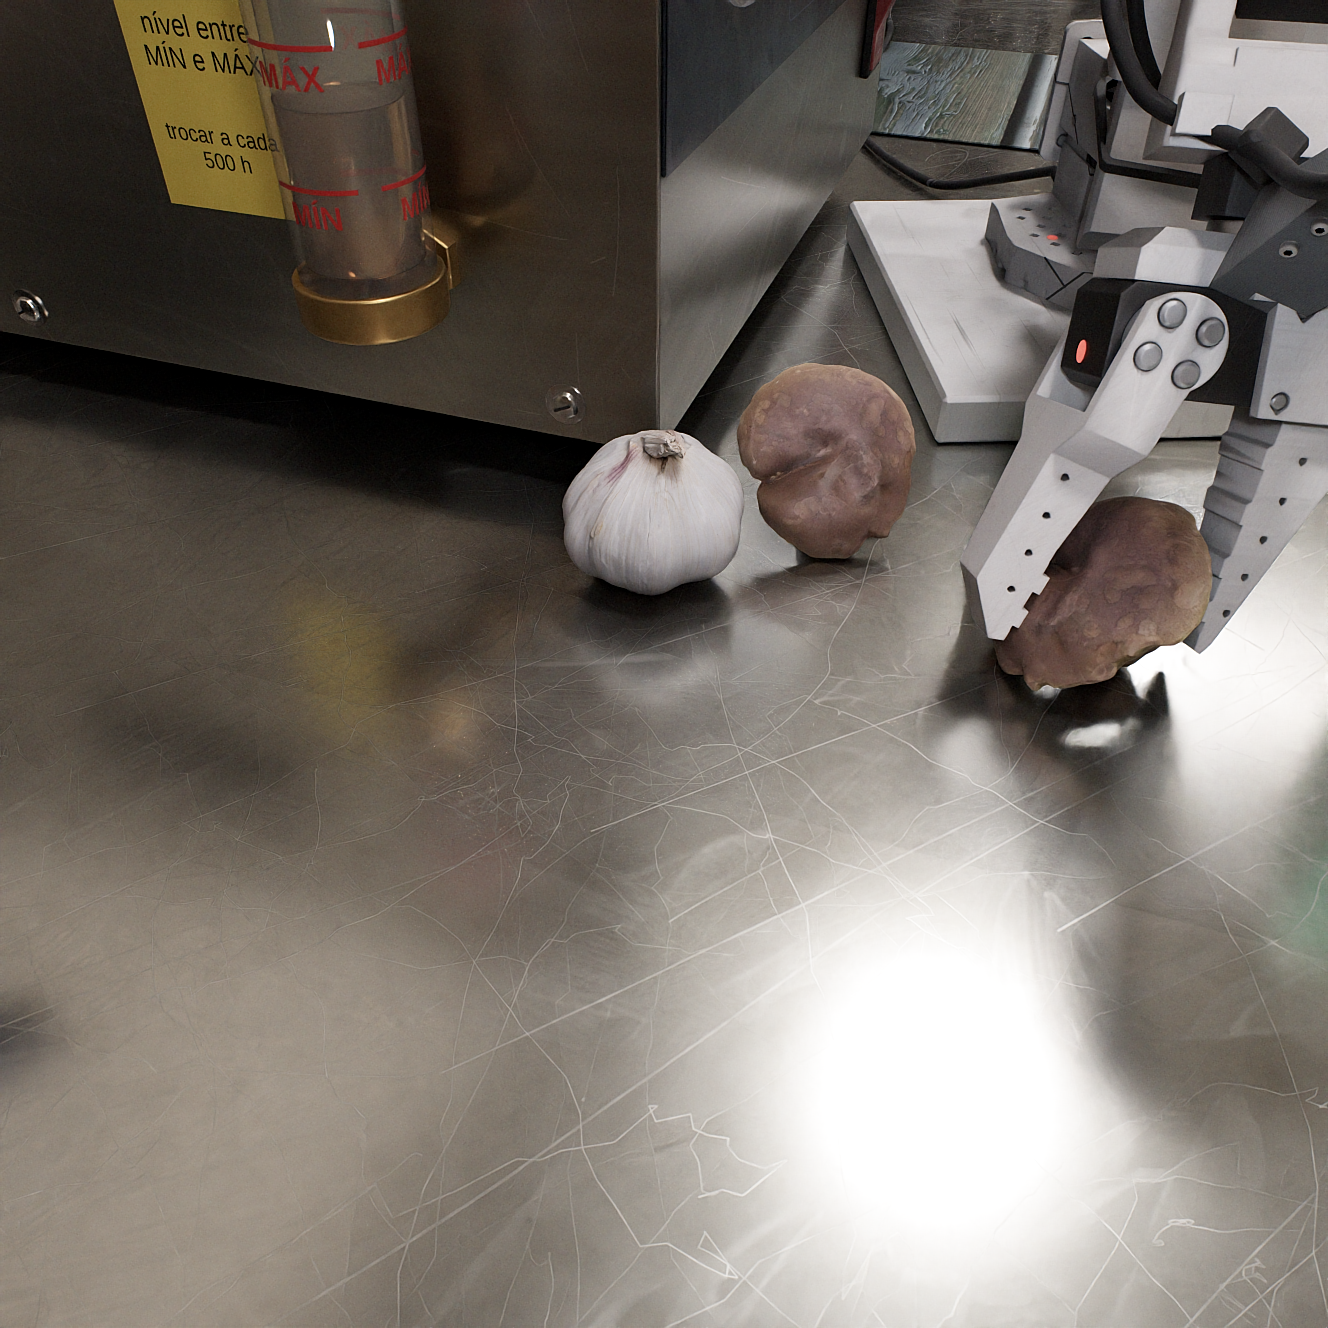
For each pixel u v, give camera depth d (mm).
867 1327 179
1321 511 354
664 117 278
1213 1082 211
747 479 367
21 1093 208
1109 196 383
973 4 892
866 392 325
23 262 377
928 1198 195
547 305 320
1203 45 237
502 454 379
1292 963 230
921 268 452
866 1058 214
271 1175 197
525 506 355
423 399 358
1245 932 236
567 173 293
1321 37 670
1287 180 208
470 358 341
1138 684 294
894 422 327
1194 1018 221
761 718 284
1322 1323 180
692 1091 209
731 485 307
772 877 246
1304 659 301
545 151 291
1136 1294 183
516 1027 219
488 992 225
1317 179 196
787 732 280
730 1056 214
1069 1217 192
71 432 388
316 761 272
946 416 375
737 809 261
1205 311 242
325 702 287
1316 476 266
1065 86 447
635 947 233
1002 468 373
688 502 297
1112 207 385
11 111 340
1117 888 244
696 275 337
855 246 499
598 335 321
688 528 297
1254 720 284
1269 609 317
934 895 243
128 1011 221
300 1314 181
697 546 301
